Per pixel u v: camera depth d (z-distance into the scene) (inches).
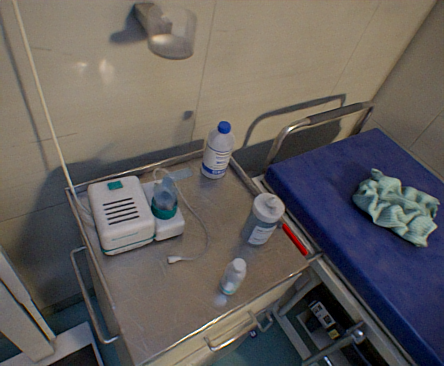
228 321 28.12
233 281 24.65
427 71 48.34
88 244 26.04
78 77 25.15
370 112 47.42
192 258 28.16
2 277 28.06
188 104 33.72
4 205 30.49
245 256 29.34
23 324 35.36
